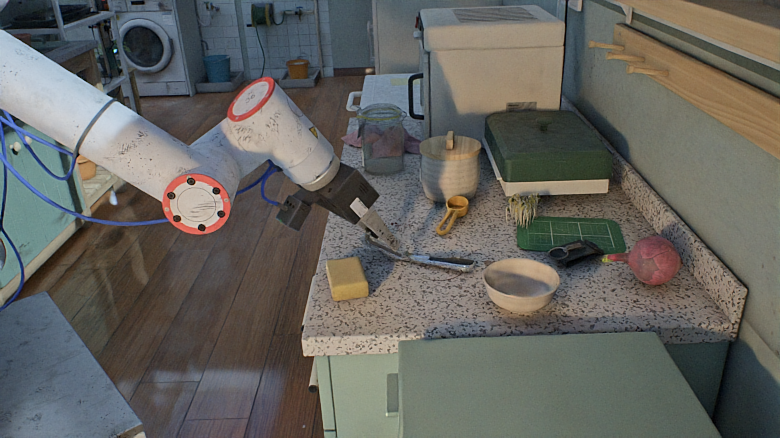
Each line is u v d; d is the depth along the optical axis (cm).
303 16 581.6
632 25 123.2
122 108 74.6
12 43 69.7
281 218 93.5
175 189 75.1
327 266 98.6
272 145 85.9
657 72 102.6
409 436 65.4
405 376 74.0
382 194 129.9
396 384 73.5
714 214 93.2
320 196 93.4
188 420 194.0
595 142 122.1
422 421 67.3
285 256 286.2
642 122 119.8
